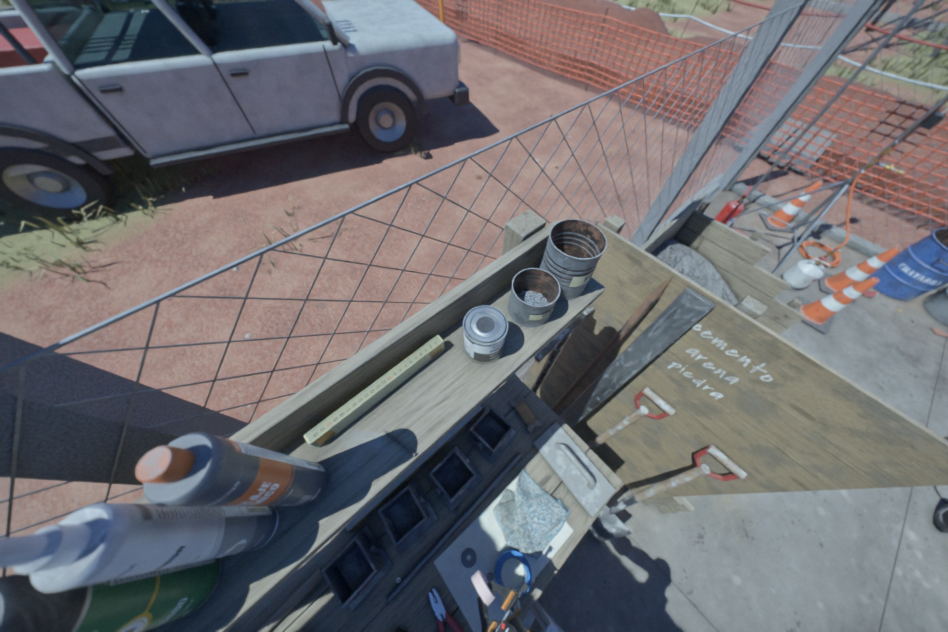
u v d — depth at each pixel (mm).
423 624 885
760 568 1637
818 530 1740
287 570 358
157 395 461
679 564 1637
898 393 2221
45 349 276
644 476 1575
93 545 202
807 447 811
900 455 659
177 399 497
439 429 451
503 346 511
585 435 1850
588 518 1041
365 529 999
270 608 895
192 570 320
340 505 395
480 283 521
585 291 606
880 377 2288
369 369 452
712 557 1657
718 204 3423
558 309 579
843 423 710
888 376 2295
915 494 1857
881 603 1572
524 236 571
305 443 435
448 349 525
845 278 2651
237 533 316
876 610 1557
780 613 1540
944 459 606
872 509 1806
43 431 318
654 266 858
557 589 1566
